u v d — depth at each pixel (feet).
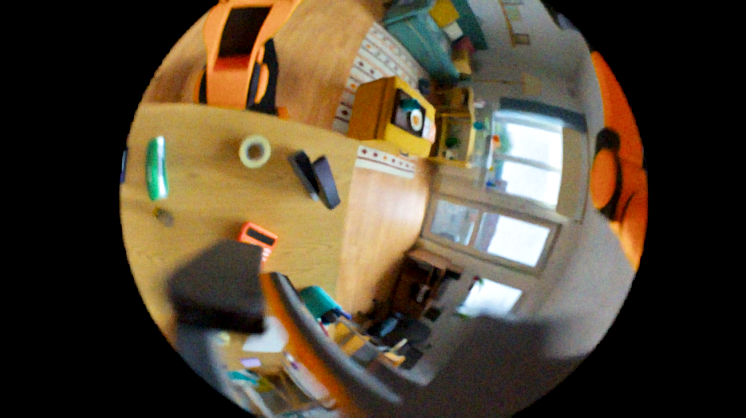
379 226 5.881
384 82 2.856
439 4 2.089
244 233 0.701
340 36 2.540
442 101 7.194
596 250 1.766
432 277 7.410
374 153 4.742
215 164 0.529
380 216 5.775
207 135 0.443
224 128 0.513
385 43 3.596
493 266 6.147
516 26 1.885
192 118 0.327
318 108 3.049
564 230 3.985
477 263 6.660
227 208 0.632
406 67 4.680
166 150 0.235
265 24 0.269
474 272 6.698
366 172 4.724
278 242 0.931
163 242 0.246
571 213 3.640
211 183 0.530
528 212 5.283
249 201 0.737
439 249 7.991
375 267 6.407
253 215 0.770
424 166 7.411
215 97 0.522
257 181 0.754
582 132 2.765
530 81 3.574
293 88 2.447
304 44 2.079
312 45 2.220
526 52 3.115
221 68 0.373
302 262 1.110
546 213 4.692
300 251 1.082
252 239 0.746
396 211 6.500
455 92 5.790
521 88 4.849
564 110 3.152
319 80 2.785
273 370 2.668
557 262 4.000
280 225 0.926
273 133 0.751
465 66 4.424
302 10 1.397
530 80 3.548
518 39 2.564
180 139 0.303
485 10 1.894
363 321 7.025
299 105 2.702
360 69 3.412
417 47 3.958
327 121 3.330
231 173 0.618
